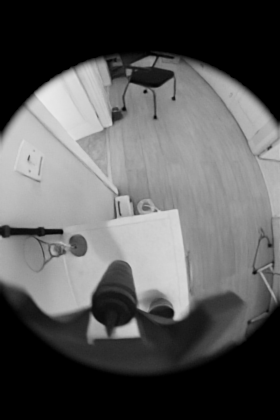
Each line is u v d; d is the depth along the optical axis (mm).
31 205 228
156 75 799
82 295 301
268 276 959
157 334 56
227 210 1095
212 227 1089
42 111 218
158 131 1236
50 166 305
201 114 1243
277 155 978
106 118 1148
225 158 1156
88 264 311
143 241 310
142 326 84
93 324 288
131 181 1185
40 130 241
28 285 169
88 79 610
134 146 1229
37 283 195
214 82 1180
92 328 286
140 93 1347
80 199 490
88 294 301
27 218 211
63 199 370
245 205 1085
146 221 315
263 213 1057
